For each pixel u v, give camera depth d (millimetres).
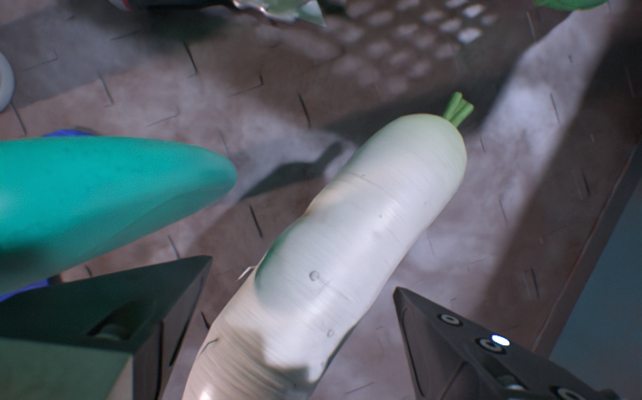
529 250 290
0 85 239
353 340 286
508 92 277
